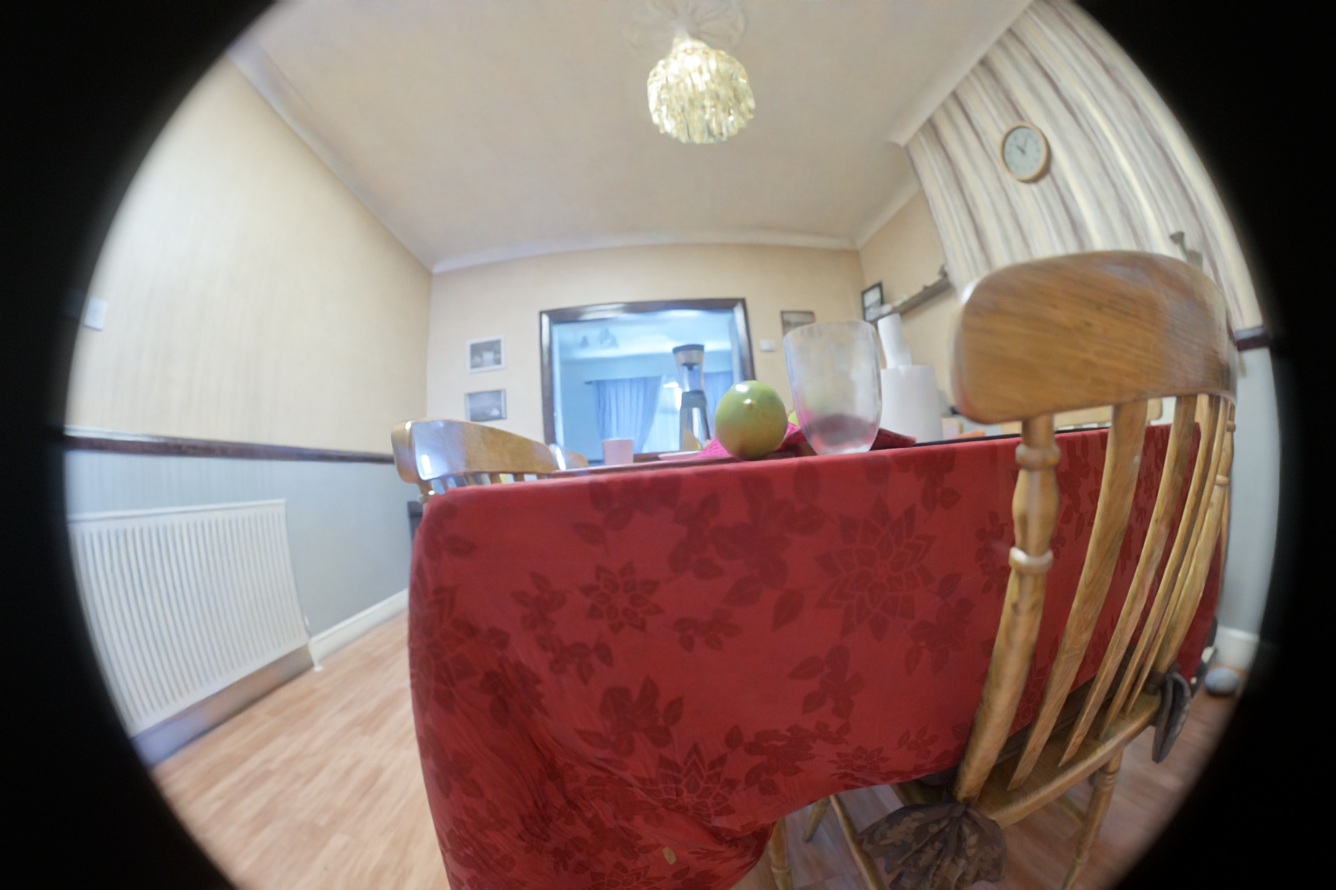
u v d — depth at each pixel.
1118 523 0.141
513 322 2.808
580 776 0.233
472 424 0.586
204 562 0.675
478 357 2.763
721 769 0.223
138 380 0.456
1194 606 0.159
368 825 0.487
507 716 0.201
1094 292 0.111
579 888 0.198
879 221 2.613
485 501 0.201
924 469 0.225
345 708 0.945
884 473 0.222
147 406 0.507
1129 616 0.155
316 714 0.856
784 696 0.216
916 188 2.087
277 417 1.210
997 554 0.228
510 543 0.206
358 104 1.018
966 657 0.222
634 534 0.209
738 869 0.266
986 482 0.229
